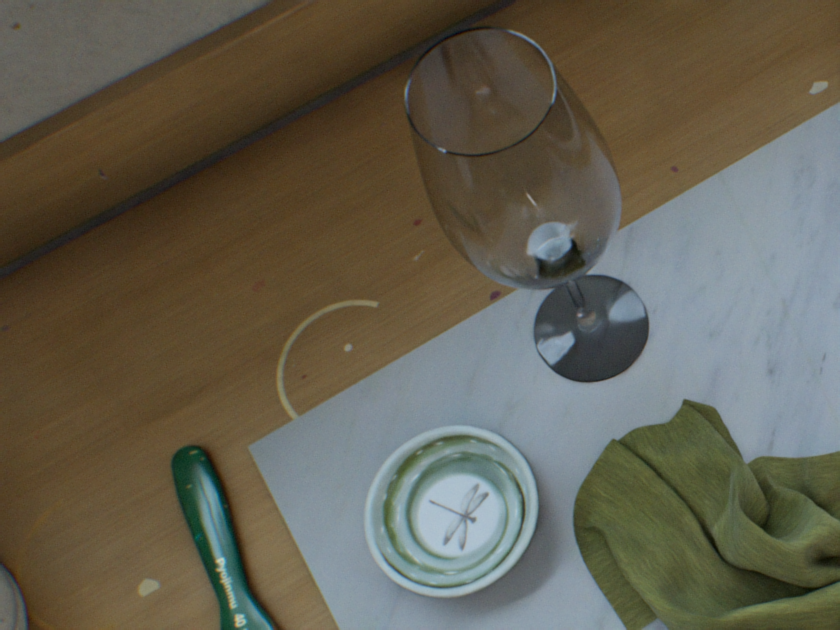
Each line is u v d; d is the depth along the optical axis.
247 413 0.559
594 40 0.628
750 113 0.607
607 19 0.632
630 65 0.621
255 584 0.529
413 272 0.582
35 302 0.586
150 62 0.552
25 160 0.541
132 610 0.527
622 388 0.554
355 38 0.598
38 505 0.547
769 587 0.515
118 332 0.578
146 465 0.552
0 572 0.526
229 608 0.517
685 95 0.613
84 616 0.527
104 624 0.526
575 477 0.539
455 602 0.521
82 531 0.542
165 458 0.553
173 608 0.527
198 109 0.577
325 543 0.533
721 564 0.510
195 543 0.537
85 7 0.505
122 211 0.628
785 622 0.493
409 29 0.616
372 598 0.523
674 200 0.589
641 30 0.629
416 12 0.608
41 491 0.550
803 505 0.514
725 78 0.615
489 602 0.520
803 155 0.595
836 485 0.516
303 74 0.599
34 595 0.532
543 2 0.638
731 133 0.603
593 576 0.512
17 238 0.581
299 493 0.542
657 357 0.559
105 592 0.531
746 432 0.543
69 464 0.554
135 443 0.556
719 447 0.510
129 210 0.603
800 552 0.473
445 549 0.521
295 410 0.559
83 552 0.538
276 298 0.581
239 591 0.520
